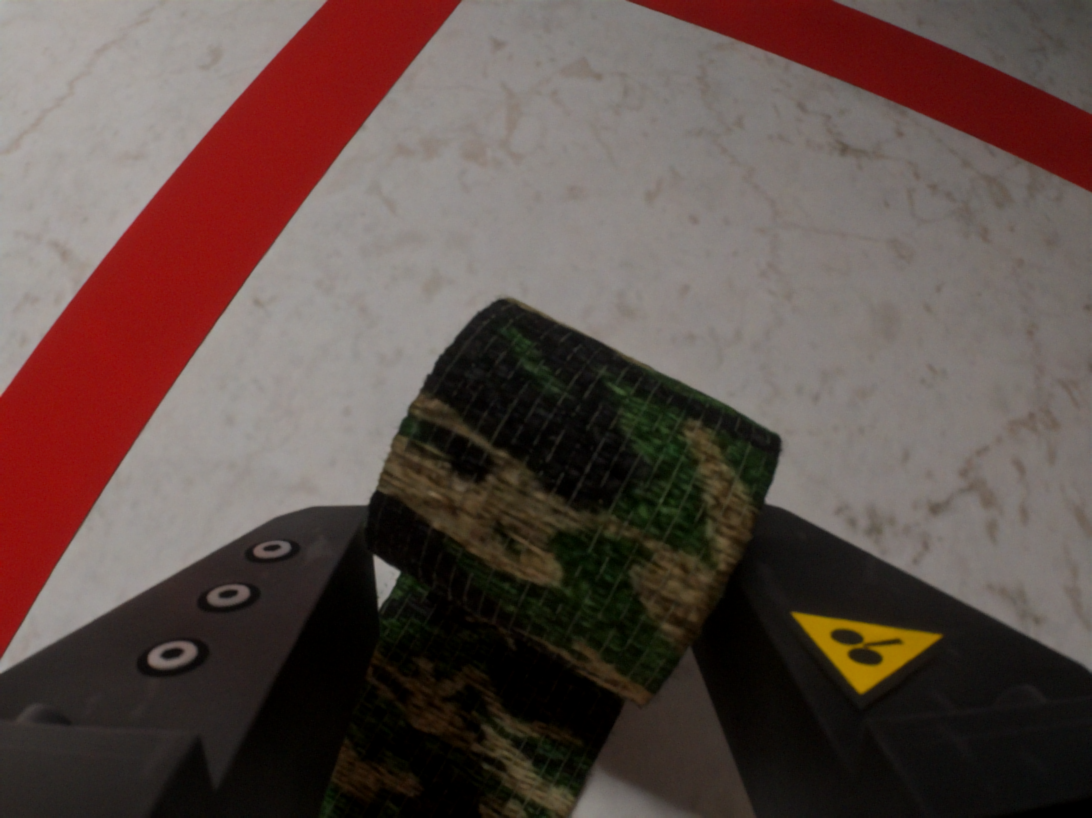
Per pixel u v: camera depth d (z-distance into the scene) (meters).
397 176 0.187
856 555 0.106
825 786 0.067
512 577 0.107
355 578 0.117
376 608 0.132
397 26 0.210
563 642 0.109
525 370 0.110
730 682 0.102
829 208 0.190
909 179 0.196
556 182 0.188
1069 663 0.076
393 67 0.202
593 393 0.110
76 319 0.166
